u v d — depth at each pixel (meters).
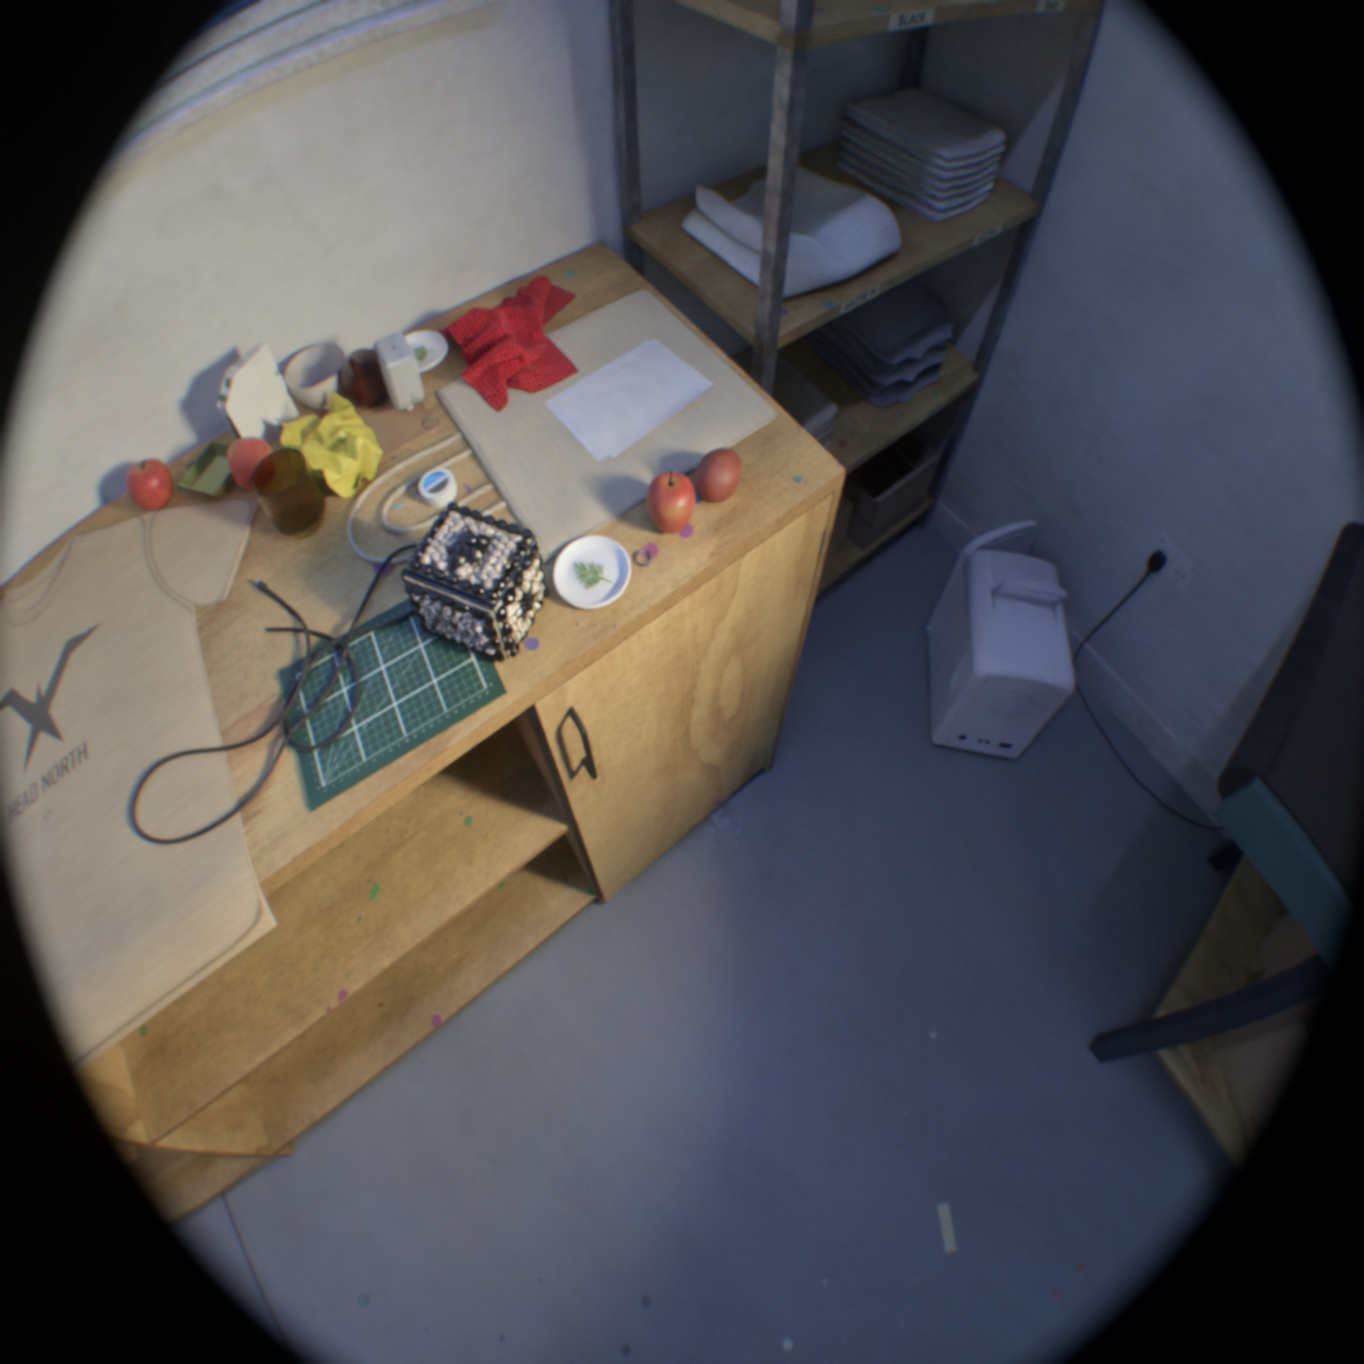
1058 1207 1.162
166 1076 0.854
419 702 0.710
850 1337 1.072
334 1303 1.073
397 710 0.705
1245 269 1.006
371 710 0.705
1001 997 1.374
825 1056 1.326
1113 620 1.616
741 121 1.230
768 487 0.874
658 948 1.436
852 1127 1.258
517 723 1.090
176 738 0.684
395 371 0.865
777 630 1.089
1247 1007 0.875
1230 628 1.335
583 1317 1.094
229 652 0.746
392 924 0.986
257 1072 1.208
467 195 0.997
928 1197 1.189
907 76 1.374
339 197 0.875
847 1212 1.182
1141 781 1.618
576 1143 1.246
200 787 0.656
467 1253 1.141
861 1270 1.130
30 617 0.768
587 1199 1.196
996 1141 1.233
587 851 1.150
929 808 1.593
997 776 1.632
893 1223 1.169
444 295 1.079
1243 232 0.977
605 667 0.796
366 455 0.879
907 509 1.866
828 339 1.584
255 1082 1.198
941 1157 1.224
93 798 0.644
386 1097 1.276
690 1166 1.227
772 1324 1.088
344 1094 1.199
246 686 0.723
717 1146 1.245
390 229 0.952
